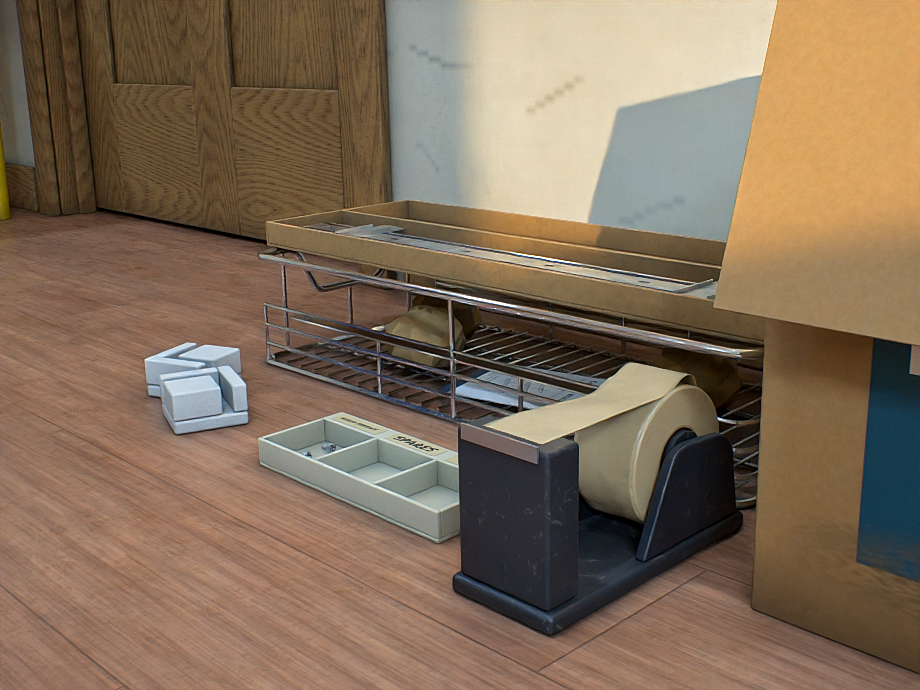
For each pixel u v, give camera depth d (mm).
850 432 551
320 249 1046
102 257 1664
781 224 514
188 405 906
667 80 1064
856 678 549
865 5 497
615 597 627
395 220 1104
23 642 600
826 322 493
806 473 574
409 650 584
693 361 894
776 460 586
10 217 2053
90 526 742
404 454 811
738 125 1019
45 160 2044
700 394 681
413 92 1322
